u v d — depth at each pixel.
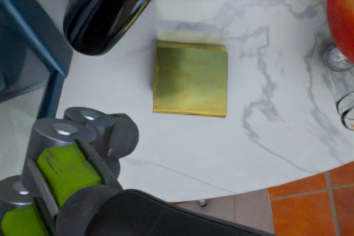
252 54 0.380
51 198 0.114
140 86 0.400
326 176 1.581
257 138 0.435
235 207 1.576
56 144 0.127
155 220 0.099
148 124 0.426
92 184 0.113
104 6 0.310
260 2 0.352
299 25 0.364
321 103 0.410
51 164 0.124
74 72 0.392
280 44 0.374
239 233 0.097
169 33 0.369
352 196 1.639
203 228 0.098
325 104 0.411
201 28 0.366
